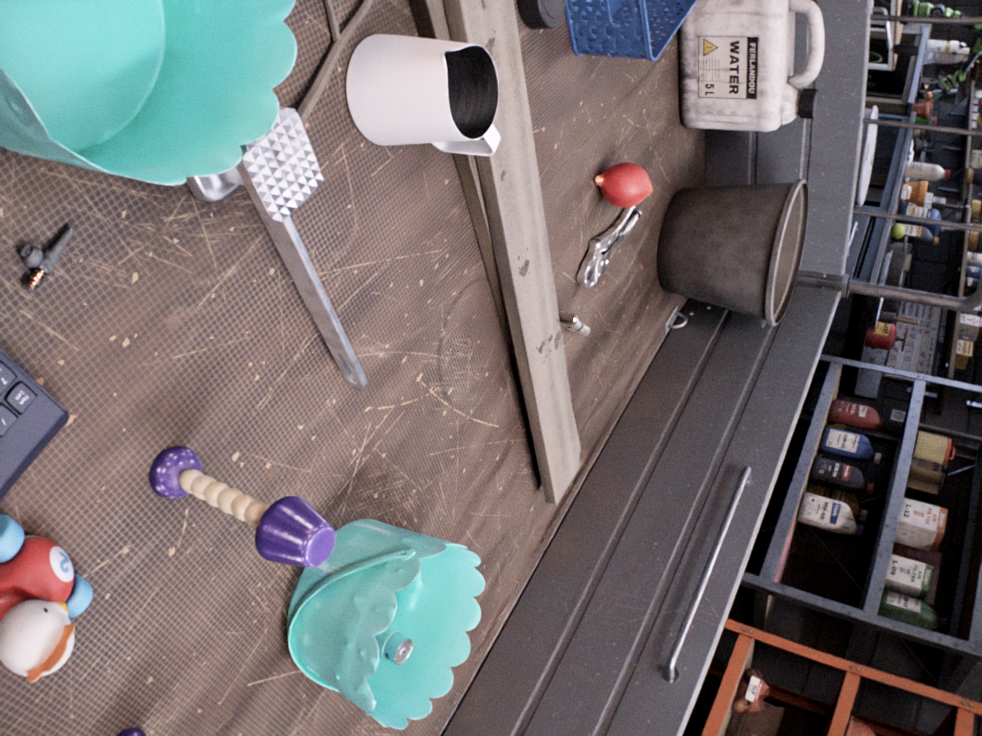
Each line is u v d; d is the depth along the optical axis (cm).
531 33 83.4
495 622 111.5
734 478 126.4
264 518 45.2
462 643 77.3
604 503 128.1
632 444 137.0
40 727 46.8
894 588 229.8
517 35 73.3
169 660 56.7
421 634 79.1
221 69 42.5
